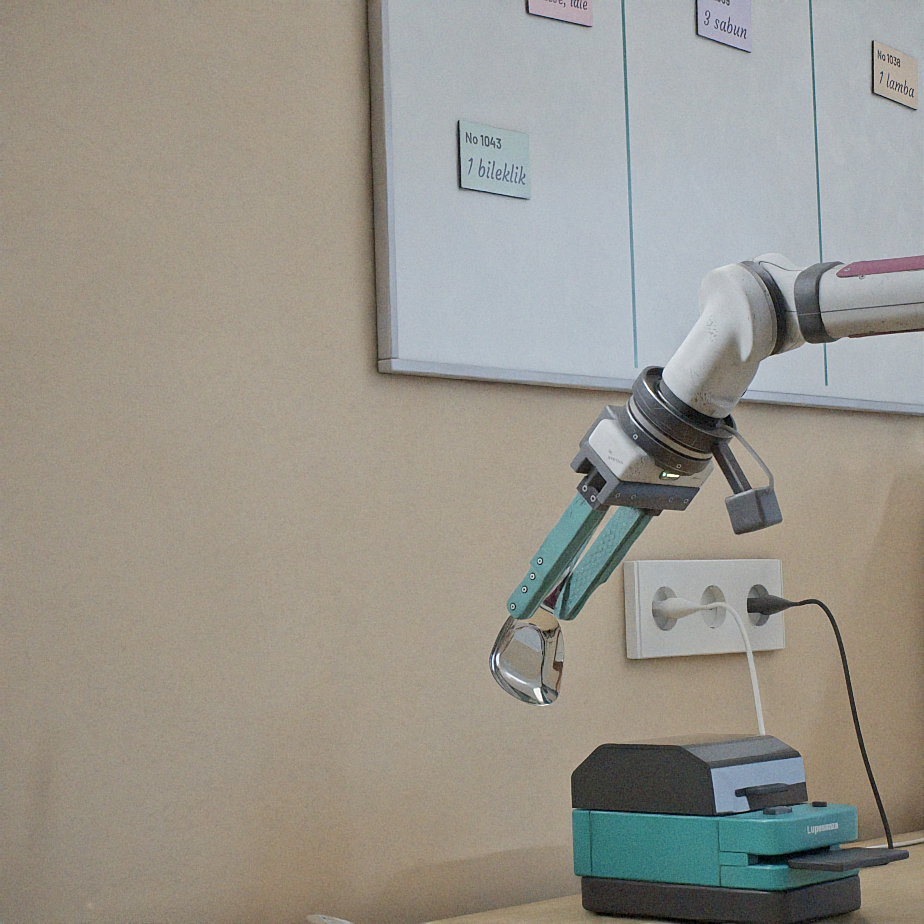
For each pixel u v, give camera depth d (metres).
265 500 1.600
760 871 1.560
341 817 1.635
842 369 2.158
